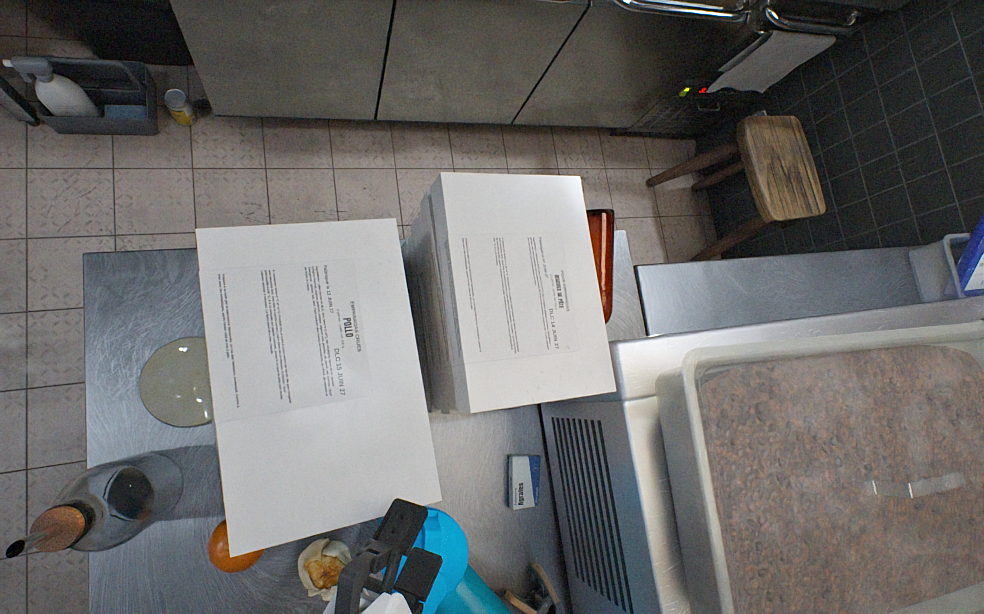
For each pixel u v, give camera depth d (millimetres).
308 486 415
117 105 1466
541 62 1398
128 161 1483
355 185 1670
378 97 1494
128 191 1468
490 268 499
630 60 1444
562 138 1944
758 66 1504
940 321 699
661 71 1522
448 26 1208
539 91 1540
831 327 638
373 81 1380
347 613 328
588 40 1330
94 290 616
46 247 1383
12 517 1254
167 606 578
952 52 1277
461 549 510
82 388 1346
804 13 1383
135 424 603
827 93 1589
